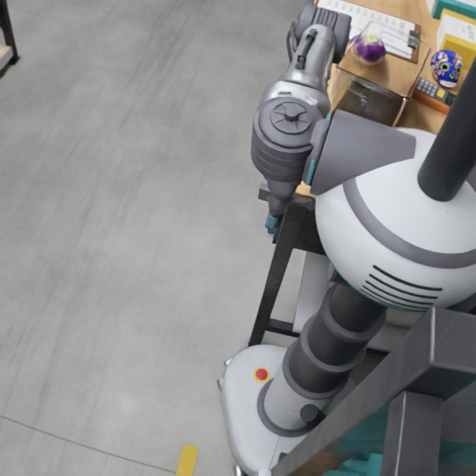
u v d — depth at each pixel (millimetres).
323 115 642
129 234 1960
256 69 2593
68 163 2129
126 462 1492
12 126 2228
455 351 281
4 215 1952
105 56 2561
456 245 530
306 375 1010
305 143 583
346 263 579
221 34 2751
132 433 1547
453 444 408
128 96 2393
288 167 612
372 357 1773
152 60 2565
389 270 545
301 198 910
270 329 1594
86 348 1690
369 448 468
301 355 986
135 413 1585
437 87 1187
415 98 1184
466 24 1319
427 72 1266
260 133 592
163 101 2391
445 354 279
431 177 518
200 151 2230
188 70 2540
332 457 521
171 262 1911
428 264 531
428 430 297
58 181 2071
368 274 562
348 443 457
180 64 2563
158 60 2569
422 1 1509
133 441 1533
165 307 1807
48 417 1539
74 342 1696
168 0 2927
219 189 2123
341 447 475
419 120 1147
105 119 2293
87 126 2260
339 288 802
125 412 1583
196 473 1497
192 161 2194
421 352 294
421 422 300
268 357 1463
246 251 1969
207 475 1497
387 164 564
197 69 2550
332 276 723
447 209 534
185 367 1692
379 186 554
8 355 1637
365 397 393
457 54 1182
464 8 1386
